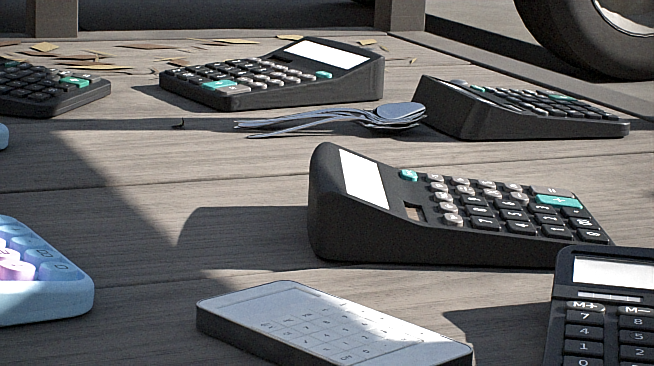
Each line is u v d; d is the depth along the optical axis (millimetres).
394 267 708
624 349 557
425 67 1333
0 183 835
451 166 936
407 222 705
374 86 1146
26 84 1063
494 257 711
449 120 1027
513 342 610
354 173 761
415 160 944
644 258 642
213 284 669
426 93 1075
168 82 1148
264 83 1103
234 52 1362
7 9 5117
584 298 608
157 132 993
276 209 810
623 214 834
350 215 703
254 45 1412
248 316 592
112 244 728
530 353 598
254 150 951
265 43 1429
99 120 1024
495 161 960
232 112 1080
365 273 696
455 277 697
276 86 1103
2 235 665
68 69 1228
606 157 985
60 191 827
